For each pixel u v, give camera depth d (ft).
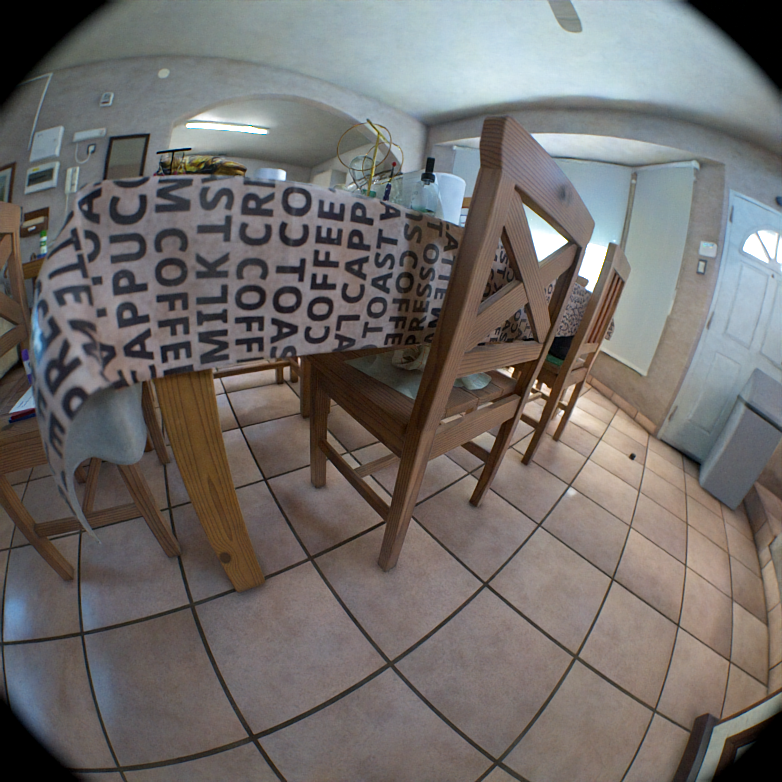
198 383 1.019
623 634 1.579
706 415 4.318
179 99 3.339
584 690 1.195
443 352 1.284
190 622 1.380
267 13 1.905
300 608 1.769
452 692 1.319
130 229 0.493
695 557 2.242
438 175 2.066
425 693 1.309
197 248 0.654
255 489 2.734
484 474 2.864
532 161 0.903
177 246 0.615
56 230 2.991
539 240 8.312
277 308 0.940
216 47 2.607
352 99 6.138
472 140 7.362
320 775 0.687
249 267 0.790
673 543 2.526
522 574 2.281
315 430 2.572
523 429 4.796
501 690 1.314
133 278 0.579
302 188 0.773
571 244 1.640
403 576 2.189
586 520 2.958
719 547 2.303
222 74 3.529
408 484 1.684
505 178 0.874
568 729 0.927
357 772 0.746
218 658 1.230
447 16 2.283
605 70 2.381
